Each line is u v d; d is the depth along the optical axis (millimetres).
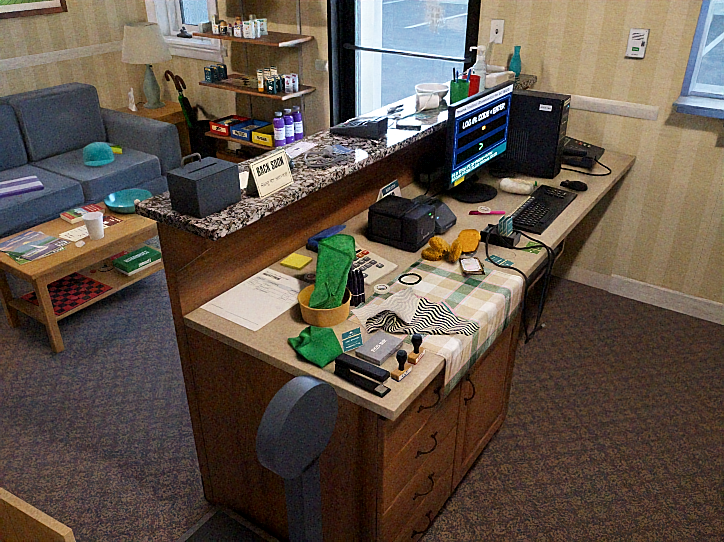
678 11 2695
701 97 2787
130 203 3318
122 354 2888
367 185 2402
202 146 4437
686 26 2700
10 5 3780
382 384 1467
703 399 2622
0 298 3008
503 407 2330
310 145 2133
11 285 3433
